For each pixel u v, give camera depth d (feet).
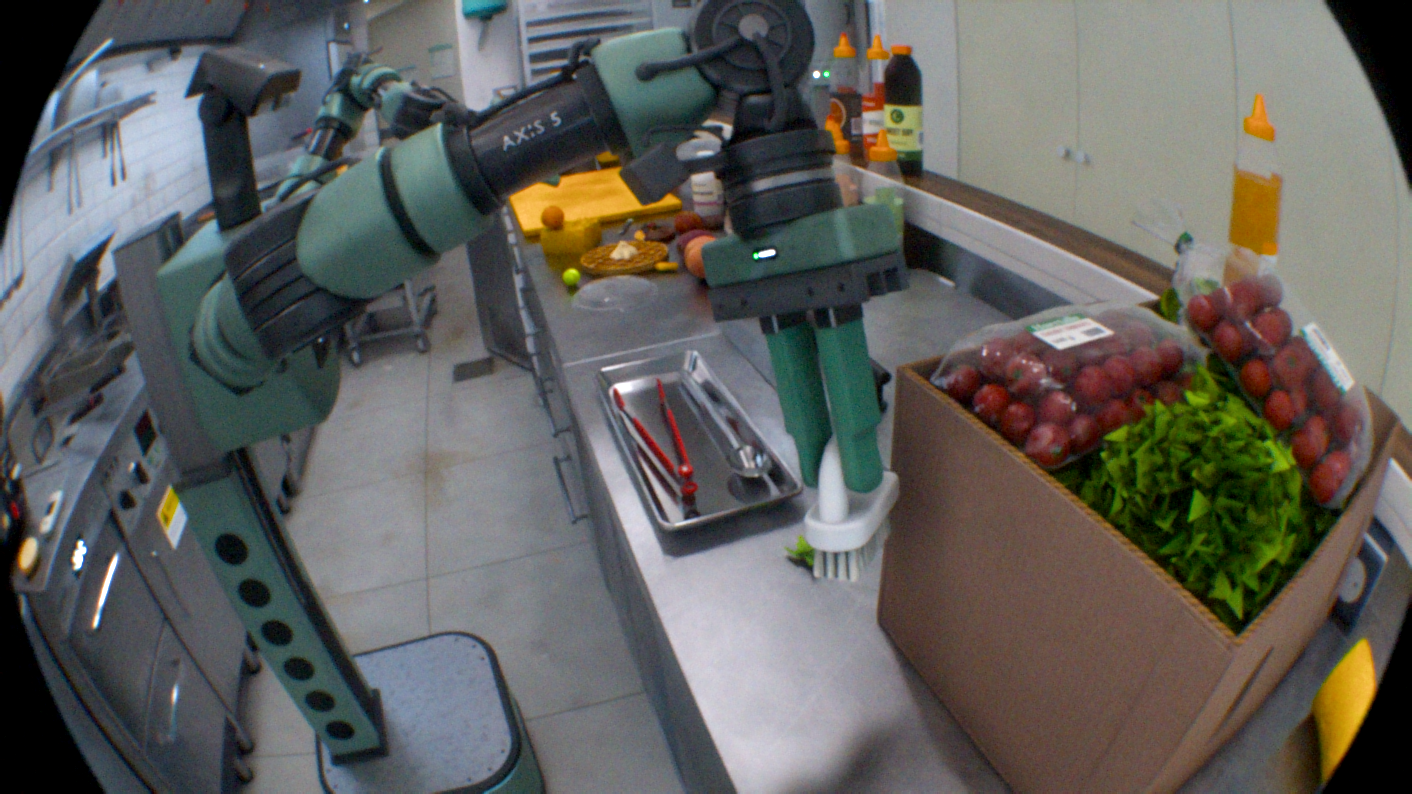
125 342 4.783
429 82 17.808
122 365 3.571
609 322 3.862
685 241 4.615
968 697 1.489
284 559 3.215
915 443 1.526
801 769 1.497
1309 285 3.817
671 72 1.142
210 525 2.743
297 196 1.213
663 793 4.377
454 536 7.004
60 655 1.965
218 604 4.510
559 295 4.298
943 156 8.361
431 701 4.126
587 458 4.503
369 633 5.769
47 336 4.358
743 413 2.793
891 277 1.224
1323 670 1.281
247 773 4.083
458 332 11.763
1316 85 2.997
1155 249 5.512
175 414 2.520
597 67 1.152
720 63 1.144
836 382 1.274
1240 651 0.737
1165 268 2.715
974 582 1.400
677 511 2.398
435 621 5.929
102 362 4.321
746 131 1.192
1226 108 4.169
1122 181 5.685
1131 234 5.766
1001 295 3.490
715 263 1.366
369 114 13.921
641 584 2.211
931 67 8.018
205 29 8.061
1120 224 5.873
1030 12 6.060
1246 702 1.068
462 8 10.611
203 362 1.803
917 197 3.921
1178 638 0.849
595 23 10.232
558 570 6.505
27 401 3.288
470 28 10.835
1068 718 1.136
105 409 3.534
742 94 1.166
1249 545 0.860
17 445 2.957
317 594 3.647
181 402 2.517
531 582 6.371
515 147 1.195
